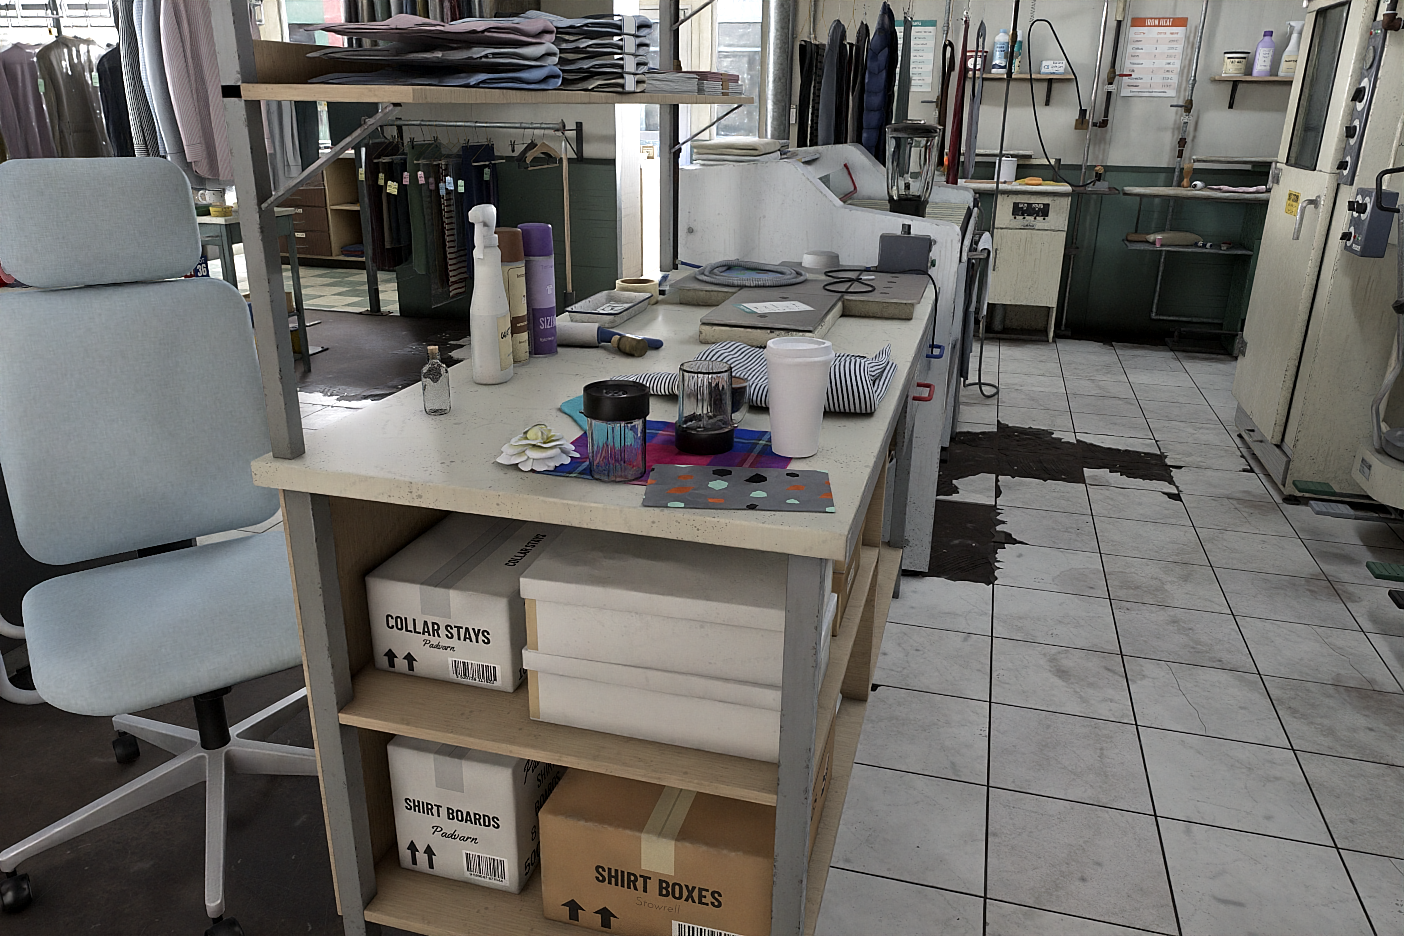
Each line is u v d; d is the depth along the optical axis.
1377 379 3.452
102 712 1.578
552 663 1.388
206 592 1.793
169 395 1.936
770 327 1.956
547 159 5.810
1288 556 3.246
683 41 9.214
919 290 2.300
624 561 1.400
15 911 1.763
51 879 1.835
